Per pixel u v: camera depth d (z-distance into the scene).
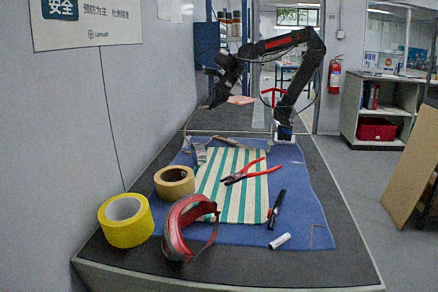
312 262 0.394
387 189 1.731
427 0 2.344
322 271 0.372
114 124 0.577
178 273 0.382
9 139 0.279
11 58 0.270
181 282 0.368
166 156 0.820
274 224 0.464
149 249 0.432
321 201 0.563
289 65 5.232
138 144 0.714
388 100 2.931
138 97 0.702
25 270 0.286
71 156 0.421
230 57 0.845
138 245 0.441
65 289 0.370
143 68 0.722
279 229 0.481
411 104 2.480
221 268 0.394
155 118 0.839
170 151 0.858
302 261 0.398
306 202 0.562
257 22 2.914
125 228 0.413
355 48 2.768
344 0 2.565
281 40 0.773
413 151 1.491
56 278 0.352
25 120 0.308
